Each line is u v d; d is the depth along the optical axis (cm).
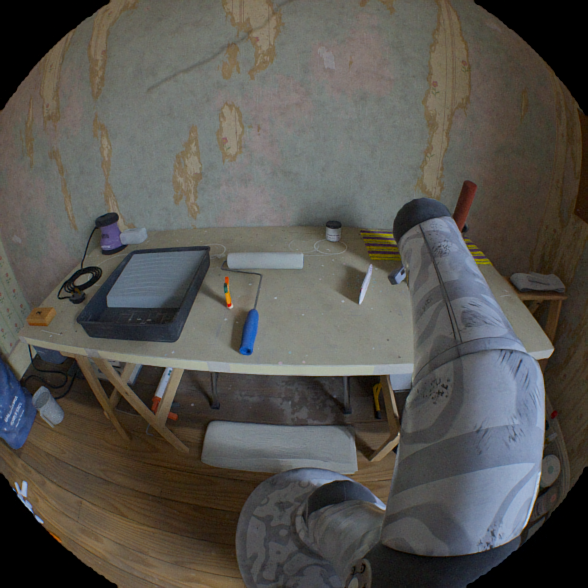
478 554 5.4
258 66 81.5
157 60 77.2
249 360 60.1
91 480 93.2
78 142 94.4
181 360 60.2
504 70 68.0
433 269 18.8
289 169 105.2
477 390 9.8
